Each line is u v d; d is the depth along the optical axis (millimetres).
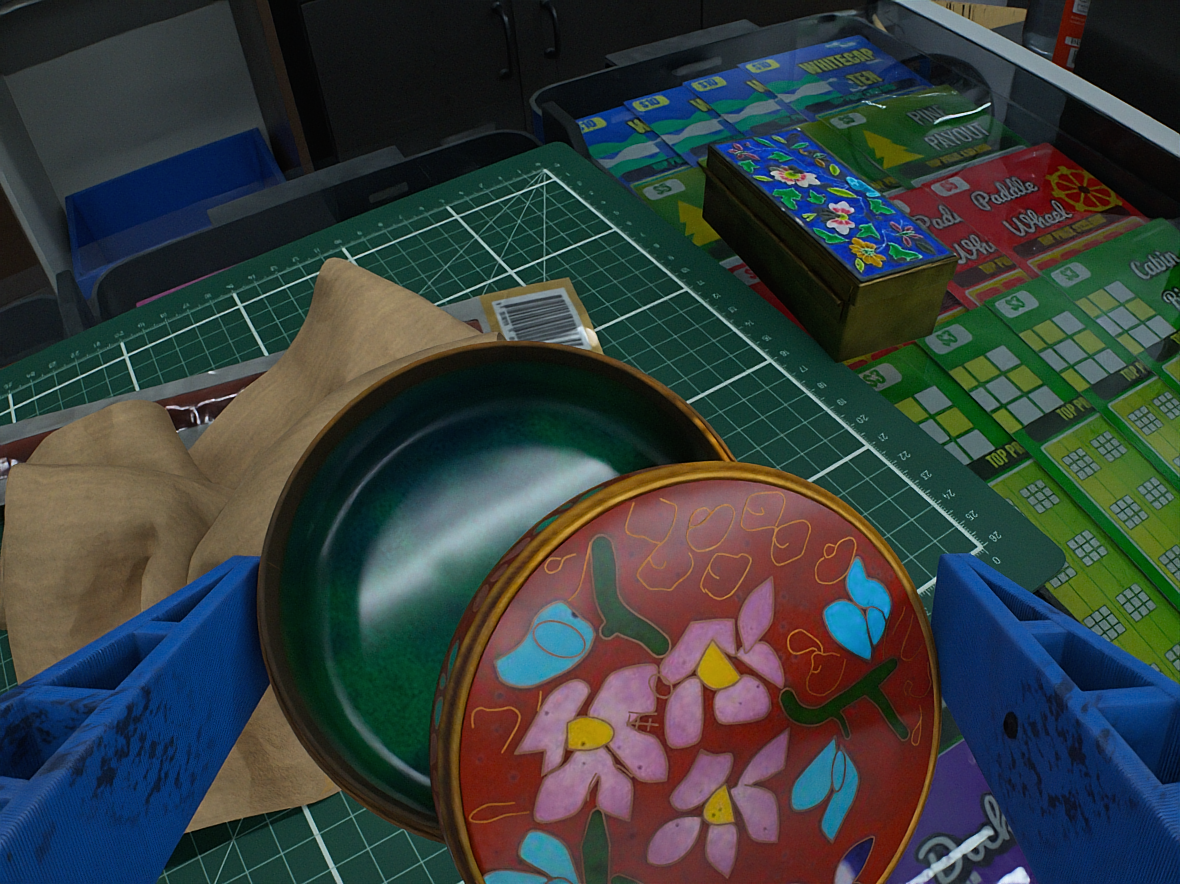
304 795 224
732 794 94
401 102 1575
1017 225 441
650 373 325
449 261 377
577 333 331
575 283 362
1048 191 461
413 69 1545
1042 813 77
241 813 213
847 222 320
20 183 1400
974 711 95
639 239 380
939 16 531
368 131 1580
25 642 222
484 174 422
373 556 118
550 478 121
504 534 118
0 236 1330
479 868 86
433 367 112
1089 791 69
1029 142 510
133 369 344
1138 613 301
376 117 1570
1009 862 239
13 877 57
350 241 392
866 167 483
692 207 463
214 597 98
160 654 84
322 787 226
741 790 95
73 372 345
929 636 105
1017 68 501
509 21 1571
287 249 391
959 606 101
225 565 106
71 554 225
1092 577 311
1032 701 81
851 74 558
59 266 1511
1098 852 66
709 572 95
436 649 113
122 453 258
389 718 111
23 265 1380
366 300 297
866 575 102
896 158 488
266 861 215
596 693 90
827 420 306
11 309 430
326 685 112
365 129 1575
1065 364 373
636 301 353
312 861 215
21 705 75
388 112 1575
